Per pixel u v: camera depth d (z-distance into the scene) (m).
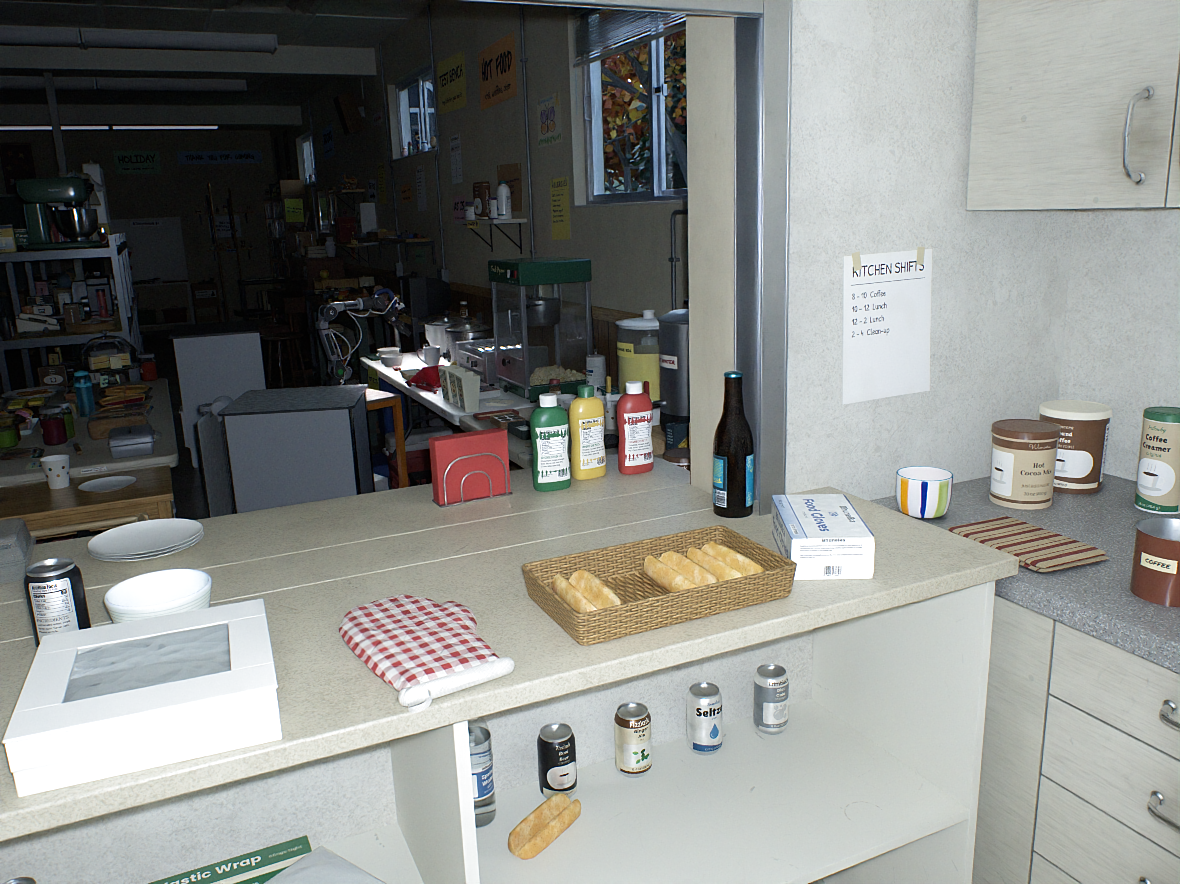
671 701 1.757
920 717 1.618
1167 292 1.785
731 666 1.801
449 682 1.059
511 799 1.613
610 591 1.242
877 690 1.714
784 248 1.556
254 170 13.007
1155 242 1.793
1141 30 1.433
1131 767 1.340
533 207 4.624
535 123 4.461
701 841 1.487
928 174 1.759
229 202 12.956
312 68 6.920
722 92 1.580
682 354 2.666
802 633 1.861
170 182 12.596
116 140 12.226
